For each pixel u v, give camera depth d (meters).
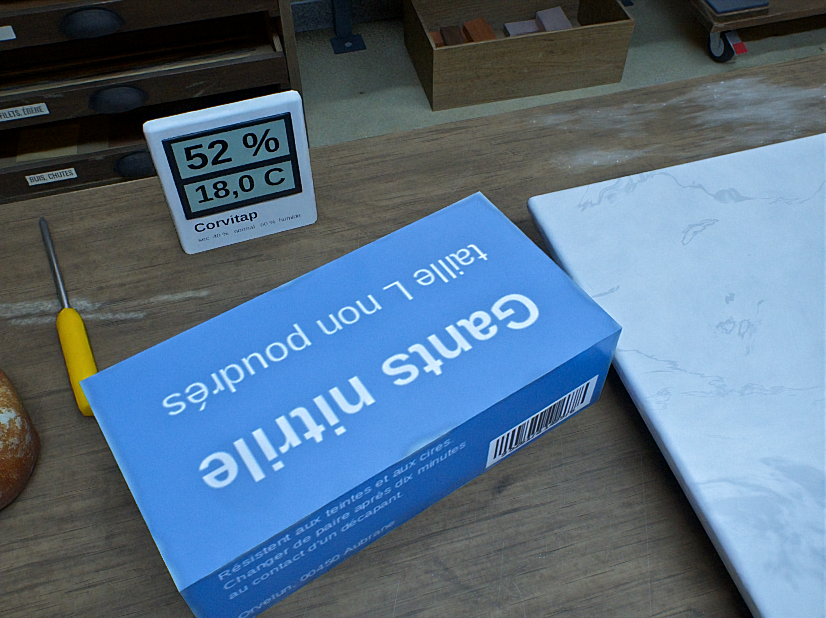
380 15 2.041
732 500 0.360
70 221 0.532
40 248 0.517
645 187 0.490
